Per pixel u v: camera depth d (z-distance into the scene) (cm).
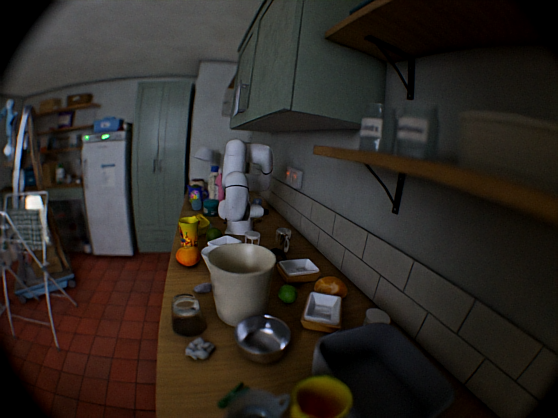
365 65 55.5
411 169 29.0
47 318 102.1
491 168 20.4
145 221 235.6
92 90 196.9
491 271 33.1
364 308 64.1
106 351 104.7
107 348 107.5
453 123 40.8
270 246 101.4
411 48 42.0
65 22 55.0
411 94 50.7
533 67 18.5
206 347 42.7
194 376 35.9
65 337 96.9
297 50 49.1
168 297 58.6
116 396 76.5
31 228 93.9
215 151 225.2
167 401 28.4
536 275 23.2
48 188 165.8
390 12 29.4
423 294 49.0
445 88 40.8
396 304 57.4
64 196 179.7
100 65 147.8
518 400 17.1
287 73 50.2
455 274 41.7
